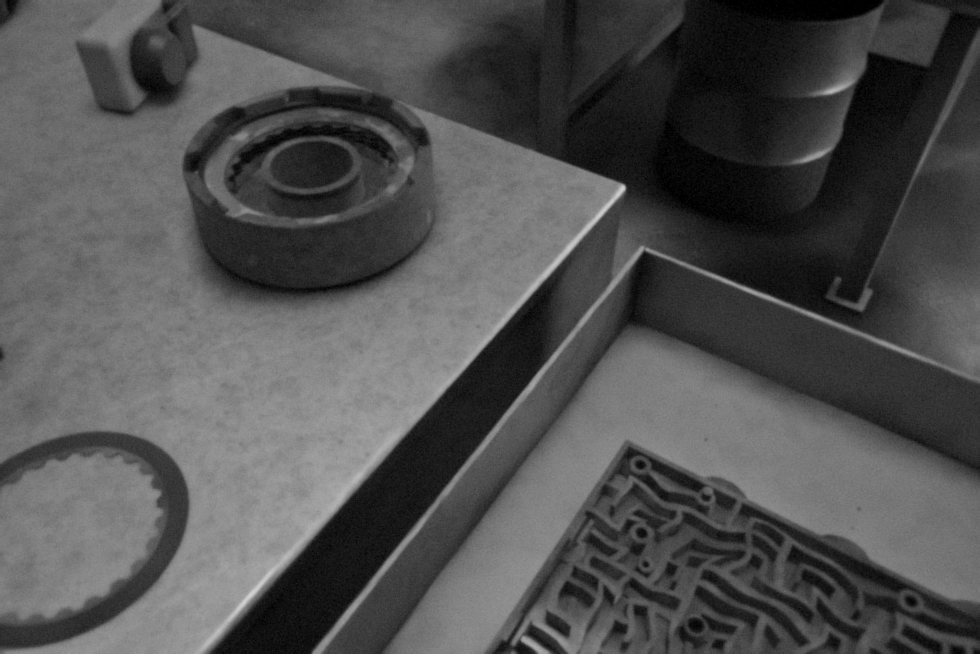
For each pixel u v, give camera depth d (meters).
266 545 0.443
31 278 0.581
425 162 0.579
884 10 2.365
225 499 0.462
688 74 1.923
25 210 0.632
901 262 1.959
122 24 0.698
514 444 0.531
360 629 0.435
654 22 2.758
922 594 0.442
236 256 0.562
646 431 0.583
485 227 0.623
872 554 0.520
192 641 0.408
